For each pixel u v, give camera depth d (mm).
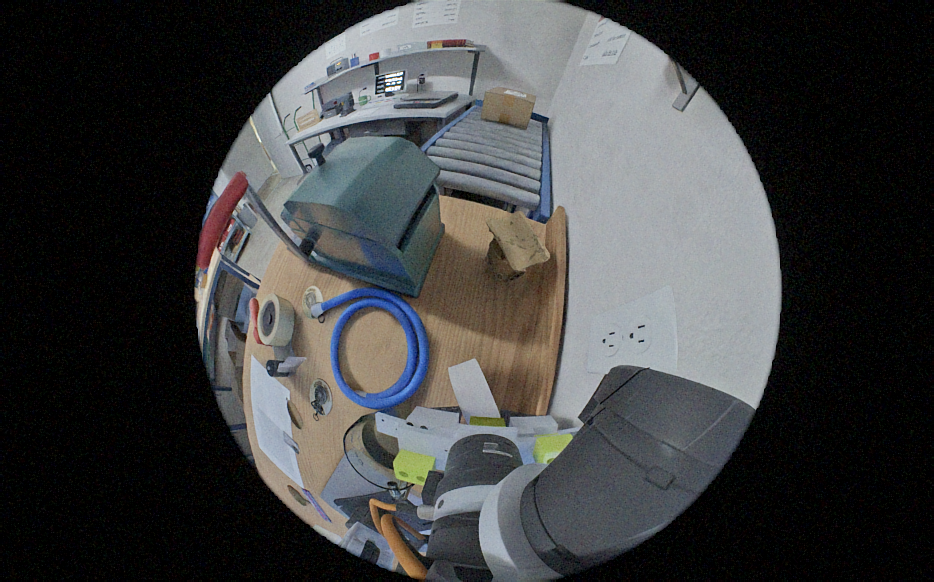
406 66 555
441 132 521
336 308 262
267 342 153
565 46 320
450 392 256
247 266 840
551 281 294
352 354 243
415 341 262
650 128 97
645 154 119
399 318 266
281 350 197
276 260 252
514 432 105
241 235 747
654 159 106
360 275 259
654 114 80
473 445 90
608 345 153
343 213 117
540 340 273
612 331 153
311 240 184
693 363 59
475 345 288
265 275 231
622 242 170
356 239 158
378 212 137
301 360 210
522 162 517
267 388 149
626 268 158
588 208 264
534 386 239
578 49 251
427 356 257
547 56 447
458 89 821
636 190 145
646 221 131
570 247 313
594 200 246
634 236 150
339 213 117
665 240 105
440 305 300
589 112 260
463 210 375
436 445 100
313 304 249
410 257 213
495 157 482
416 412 130
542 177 490
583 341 207
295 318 231
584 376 181
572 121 379
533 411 212
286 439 119
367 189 125
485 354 285
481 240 356
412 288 267
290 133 731
